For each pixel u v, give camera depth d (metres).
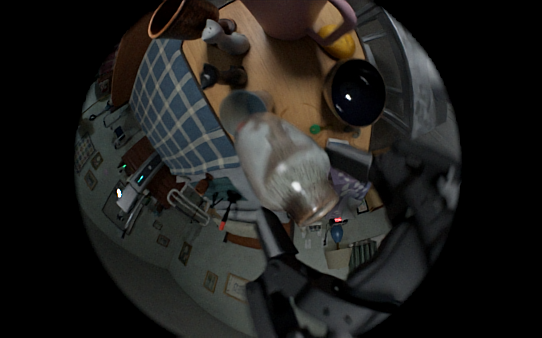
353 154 0.051
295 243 1.022
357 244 0.677
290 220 1.186
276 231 0.056
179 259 1.127
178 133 0.506
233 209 1.114
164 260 0.978
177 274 0.859
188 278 0.821
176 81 0.293
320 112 0.201
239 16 0.070
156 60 0.178
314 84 0.164
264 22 0.059
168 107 0.389
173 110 0.402
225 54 0.139
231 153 0.523
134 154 0.863
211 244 1.334
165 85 0.298
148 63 0.168
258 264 0.946
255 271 0.879
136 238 0.661
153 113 0.414
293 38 0.099
